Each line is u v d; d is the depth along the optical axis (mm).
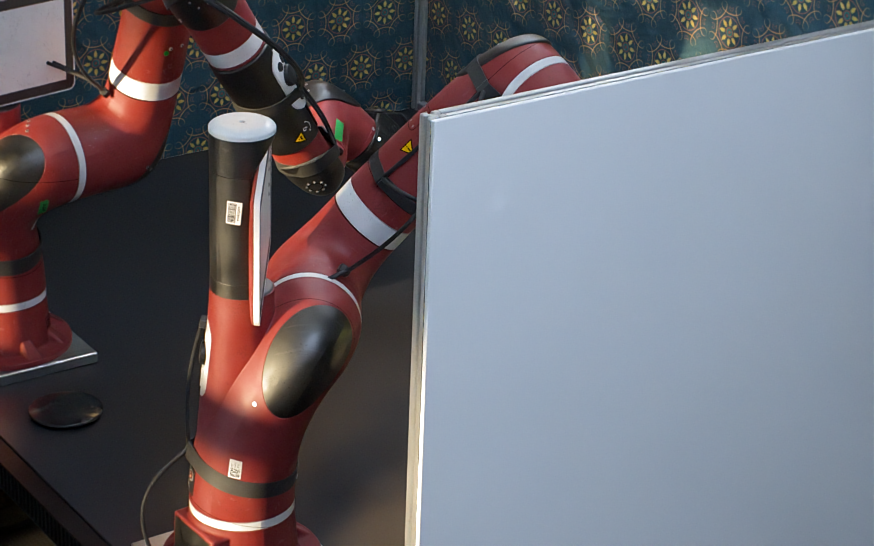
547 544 2452
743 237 2452
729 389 2530
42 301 3475
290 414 2802
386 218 2928
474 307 2263
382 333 3637
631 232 2351
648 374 2445
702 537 2598
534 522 2428
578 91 2238
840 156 2494
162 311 3680
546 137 2235
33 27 3330
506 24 4279
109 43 4126
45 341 3495
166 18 3270
